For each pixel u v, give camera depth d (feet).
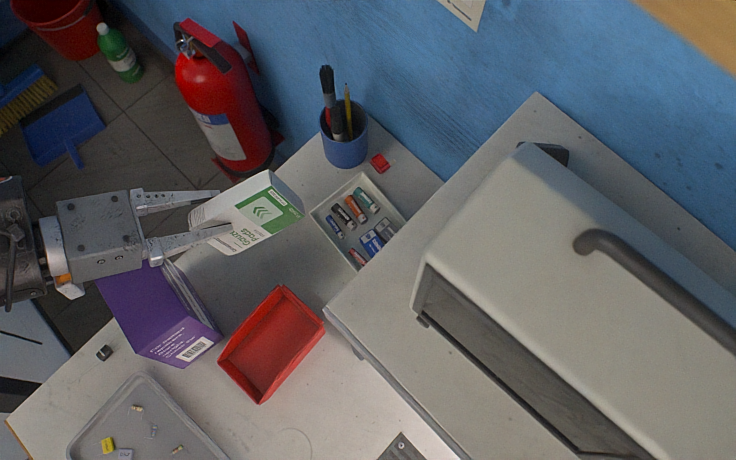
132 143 5.923
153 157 5.867
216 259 2.684
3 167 5.832
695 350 0.986
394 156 2.874
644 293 1.022
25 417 2.434
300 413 2.445
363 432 2.419
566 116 1.750
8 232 1.416
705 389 0.963
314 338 2.397
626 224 1.136
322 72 2.308
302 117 3.958
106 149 5.899
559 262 1.041
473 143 2.354
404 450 2.387
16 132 5.973
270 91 4.111
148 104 6.086
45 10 6.141
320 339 2.553
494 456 1.414
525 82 1.819
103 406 2.403
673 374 0.972
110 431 2.409
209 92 3.528
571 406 1.067
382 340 1.512
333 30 2.617
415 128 2.678
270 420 2.435
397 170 2.847
